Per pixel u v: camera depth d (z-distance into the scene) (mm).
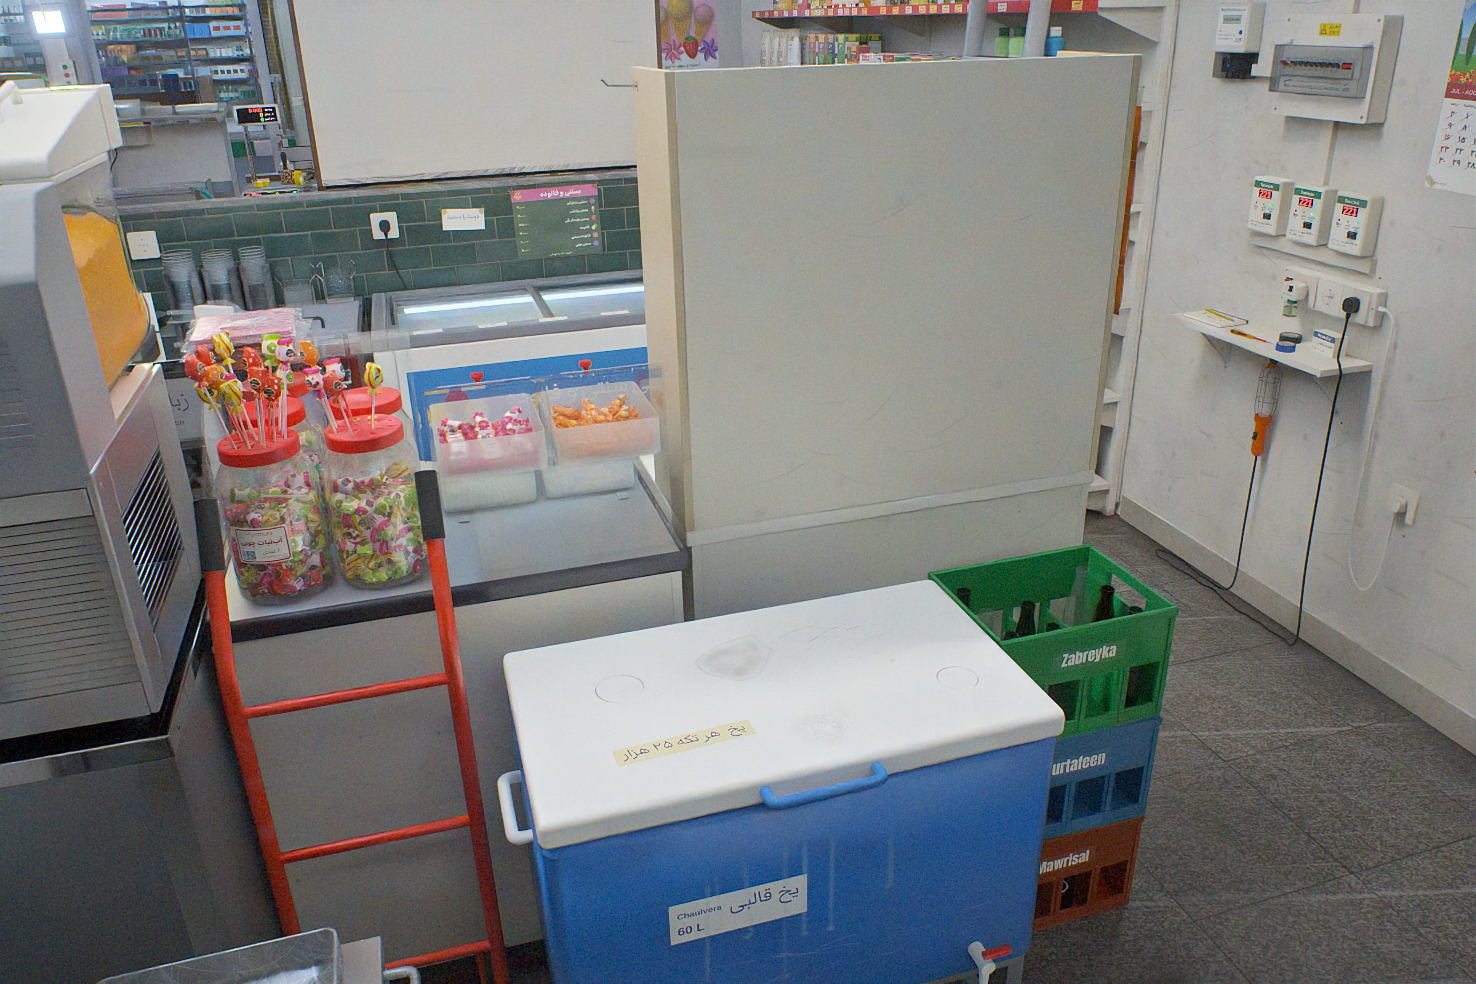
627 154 3834
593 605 1828
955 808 1555
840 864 1530
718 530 1948
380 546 1709
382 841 1635
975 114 1793
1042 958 2095
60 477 1279
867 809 1505
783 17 6142
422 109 3584
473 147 3676
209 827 1549
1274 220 2956
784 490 1956
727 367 1834
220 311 3079
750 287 1792
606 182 3790
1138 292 3592
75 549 1323
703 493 1911
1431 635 2705
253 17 6329
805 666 1676
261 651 1687
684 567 1840
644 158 1833
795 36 5648
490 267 3784
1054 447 2096
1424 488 2668
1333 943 2101
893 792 1508
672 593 1865
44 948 1475
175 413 3101
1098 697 2046
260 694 1713
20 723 1375
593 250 3864
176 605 1590
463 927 2004
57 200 1302
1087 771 2022
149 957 1529
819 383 1896
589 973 1471
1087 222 1931
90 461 1294
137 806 1436
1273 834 2388
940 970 1681
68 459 1274
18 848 1409
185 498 1741
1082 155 1878
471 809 1658
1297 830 2397
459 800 1897
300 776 1789
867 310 1870
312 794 1808
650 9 3674
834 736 1511
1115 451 3814
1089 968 2068
